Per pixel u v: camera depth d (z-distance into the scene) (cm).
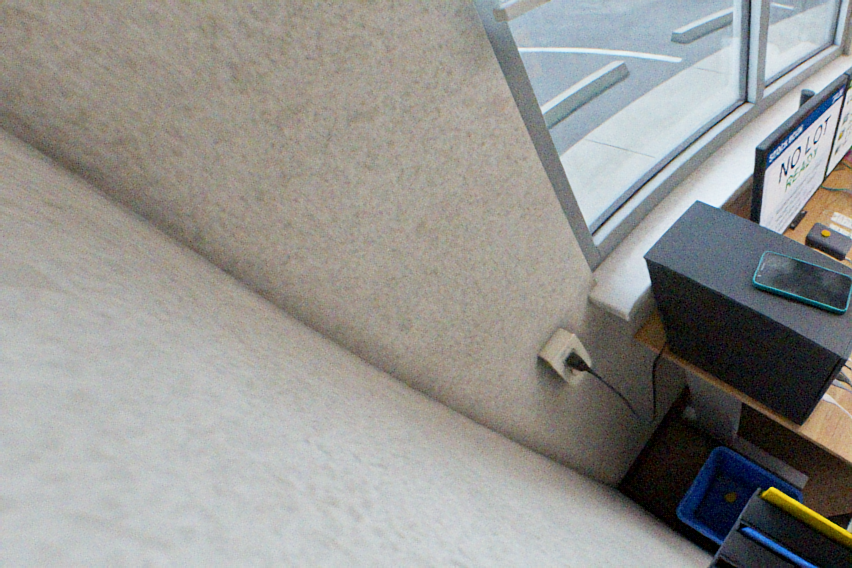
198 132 8.6
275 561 6.1
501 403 62.6
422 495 18.3
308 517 8.7
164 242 9.0
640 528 76.1
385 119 21.6
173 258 9.2
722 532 151.4
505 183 39.3
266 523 6.7
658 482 158.5
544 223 49.4
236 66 8.4
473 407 56.2
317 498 9.9
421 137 26.1
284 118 13.6
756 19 59.4
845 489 156.1
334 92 15.9
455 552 15.6
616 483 145.1
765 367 71.2
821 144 70.3
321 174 19.3
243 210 14.5
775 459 156.5
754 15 58.6
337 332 29.0
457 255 39.3
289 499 8.4
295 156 16.3
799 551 27.4
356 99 18.0
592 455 111.3
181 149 8.2
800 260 57.6
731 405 113.3
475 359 51.7
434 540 15.0
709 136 77.3
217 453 6.3
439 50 21.2
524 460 58.3
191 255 11.4
